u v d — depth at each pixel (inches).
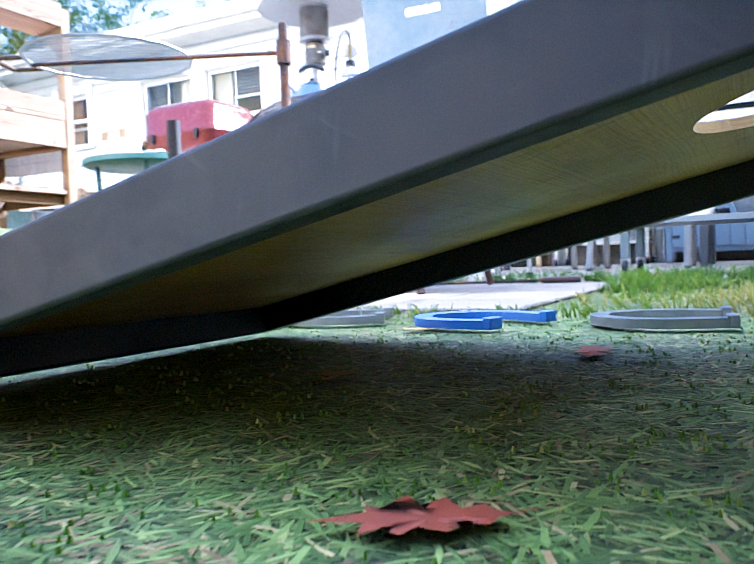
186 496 12.39
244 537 10.42
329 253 25.19
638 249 120.97
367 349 32.55
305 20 213.26
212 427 17.71
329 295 37.32
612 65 8.52
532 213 28.10
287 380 24.56
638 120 16.24
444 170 9.92
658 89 8.42
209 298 29.59
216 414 19.27
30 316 13.68
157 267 11.97
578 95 8.71
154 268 12.00
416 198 18.98
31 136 123.82
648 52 8.33
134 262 12.12
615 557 9.27
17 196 123.11
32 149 133.15
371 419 17.71
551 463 13.58
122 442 16.05
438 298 67.25
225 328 36.27
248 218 11.01
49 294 13.11
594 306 50.25
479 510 10.46
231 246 11.63
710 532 9.98
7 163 140.63
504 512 10.32
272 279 28.50
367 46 122.30
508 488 12.20
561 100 8.80
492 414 18.04
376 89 9.94
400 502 10.91
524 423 16.93
